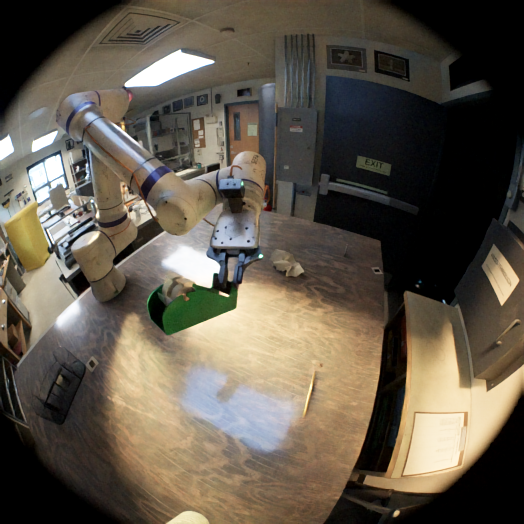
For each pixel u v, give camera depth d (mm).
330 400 433
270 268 888
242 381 494
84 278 1438
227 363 539
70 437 218
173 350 563
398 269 1796
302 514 161
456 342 482
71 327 566
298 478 259
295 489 232
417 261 2369
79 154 3145
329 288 783
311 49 933
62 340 504
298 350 572
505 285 232
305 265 903
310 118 1351
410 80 717
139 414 375
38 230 2216
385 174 1325
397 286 1908
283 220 1270
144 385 453
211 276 848
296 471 277
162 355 544
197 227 1210
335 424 373
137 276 844
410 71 652
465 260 2383
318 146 1561
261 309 706
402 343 691
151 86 1980
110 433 297
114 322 625
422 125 882
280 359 550
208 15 512
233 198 377
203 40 921
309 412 412
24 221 1725
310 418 397
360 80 918
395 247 1642
